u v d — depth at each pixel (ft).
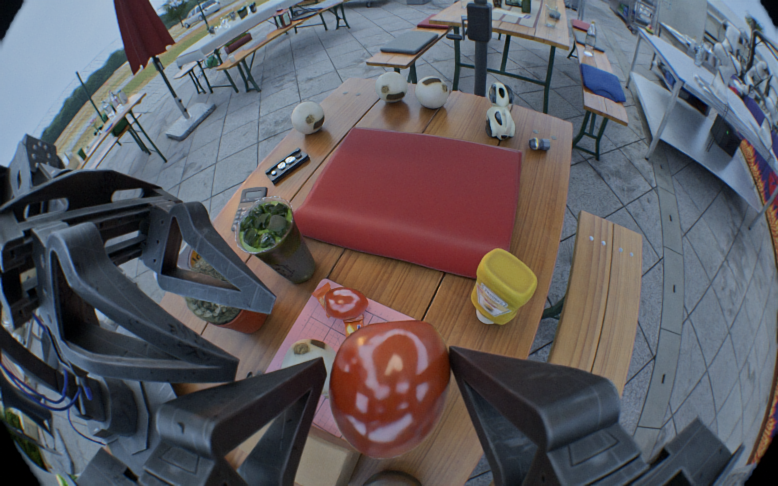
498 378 0.220
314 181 2.052
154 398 1.113
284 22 8.140
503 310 1.107
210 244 0.415
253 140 6.883
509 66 7.443
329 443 0.948
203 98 9.743
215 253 0.417
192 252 1.463
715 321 2.591
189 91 11.022
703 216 3.807
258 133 7.087
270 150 6.485
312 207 1.872
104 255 0.191
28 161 0.172
